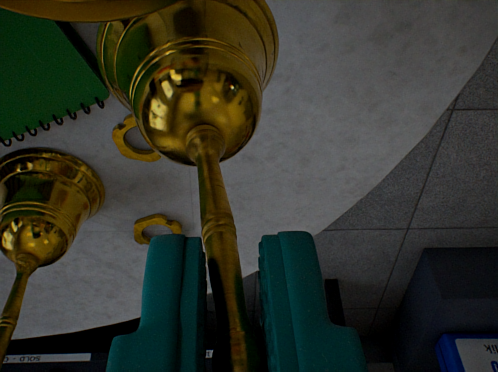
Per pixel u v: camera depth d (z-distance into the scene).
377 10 0.241
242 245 0.361
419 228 1.189
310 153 0.303
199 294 0.097
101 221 0.338
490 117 0.965
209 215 0.126
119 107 0.274
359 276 1.317
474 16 0.245
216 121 0.151
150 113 0.153
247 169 0.310
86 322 0.425
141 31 0.165
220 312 0.107
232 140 0.158
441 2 0.239
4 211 0.279
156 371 0.081
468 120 0.968
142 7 0.089
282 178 0.316
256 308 1.406
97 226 0.341
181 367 0.083
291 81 0.267
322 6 0.238
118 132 0.280
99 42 0.181
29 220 0.273
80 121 0.280
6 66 0.240
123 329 1.457
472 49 0.257
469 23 0.247
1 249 0.278
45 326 0.427
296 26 0.245
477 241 1.232
